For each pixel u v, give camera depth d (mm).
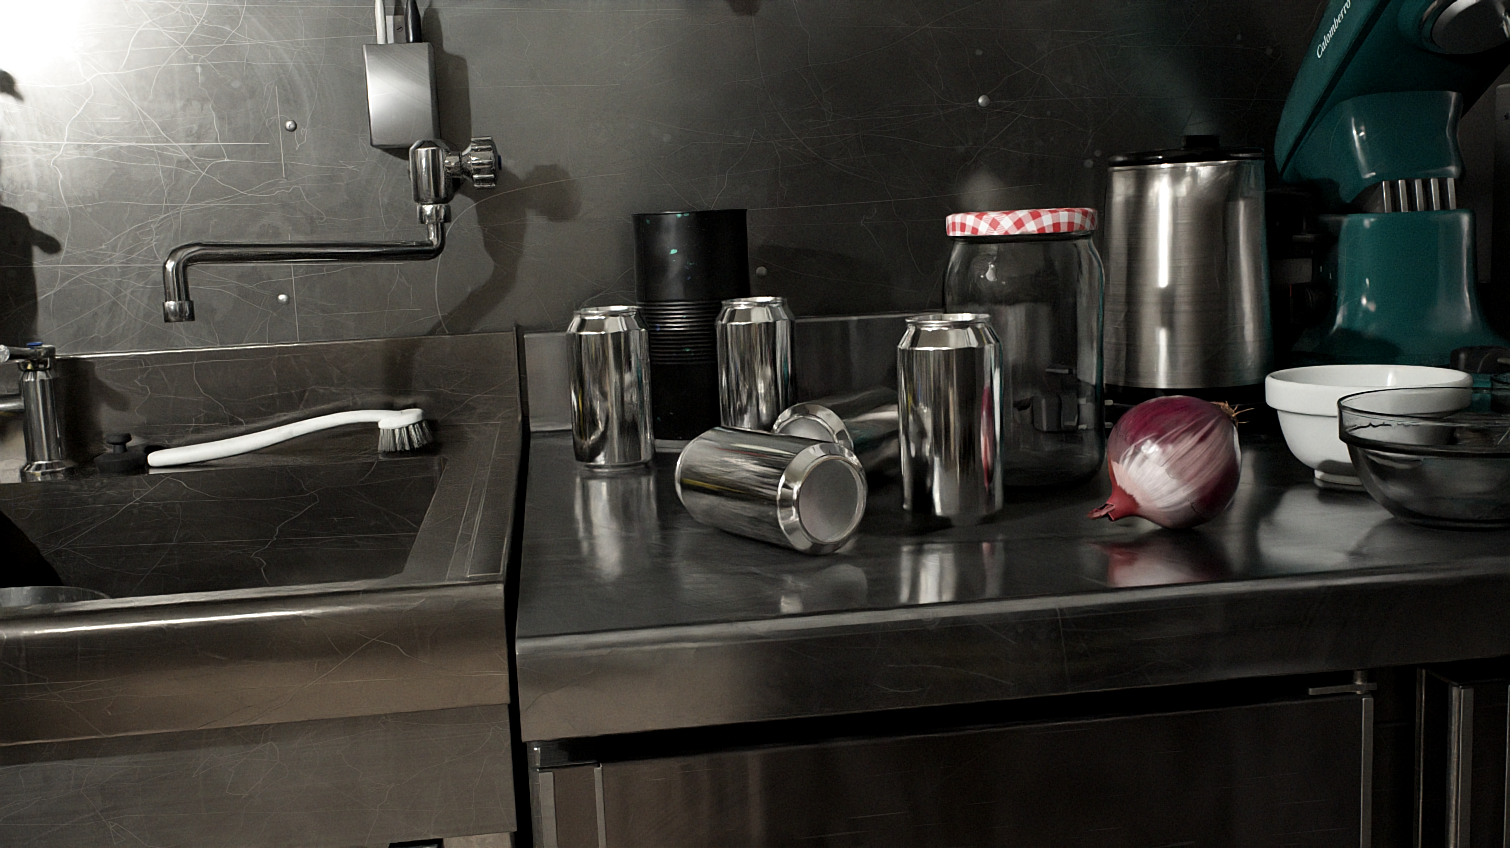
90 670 738
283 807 775
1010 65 1451
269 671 750
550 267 1418
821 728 766
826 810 750
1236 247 1213
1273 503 941
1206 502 844
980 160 1459
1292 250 1467
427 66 1333
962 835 762
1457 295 1301
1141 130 1477
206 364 1361
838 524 857
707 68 1412
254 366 1367
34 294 1360
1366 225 1295
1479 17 1181
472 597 760
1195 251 1213
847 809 752
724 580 806
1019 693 747
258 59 1358
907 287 1467
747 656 725
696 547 889
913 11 1431
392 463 1311
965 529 901
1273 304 1462
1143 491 850
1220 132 1488
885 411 1052
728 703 727
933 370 891
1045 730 760
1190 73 1475
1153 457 842
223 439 1372
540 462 1224
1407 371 1040
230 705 750
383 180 1386
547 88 1394
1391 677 838
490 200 1402
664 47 1404
